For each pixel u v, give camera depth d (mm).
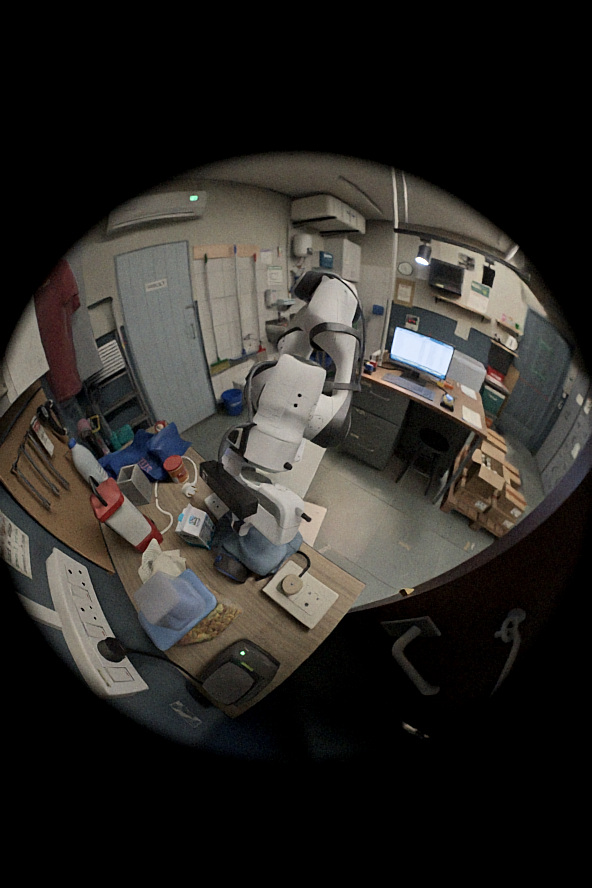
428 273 1736
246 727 145
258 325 2072
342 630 660
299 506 305
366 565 1175
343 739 170
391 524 1370
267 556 399
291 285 2099
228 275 1467
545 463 1474
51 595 92
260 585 392
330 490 1595
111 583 298
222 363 2029
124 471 480
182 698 145
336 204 1004
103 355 1004
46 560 124
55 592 99
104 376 1075
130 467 480
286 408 281
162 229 671
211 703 180
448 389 1259
